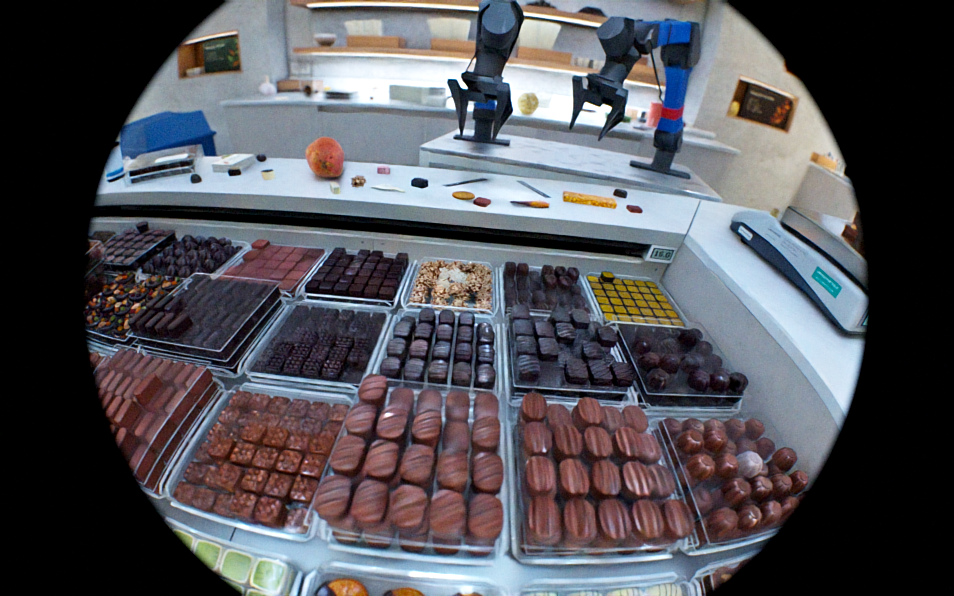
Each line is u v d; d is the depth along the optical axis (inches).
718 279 22.05
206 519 11.47
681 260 26.63
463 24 78.38
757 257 23.86
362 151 74.58
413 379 17.24
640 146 71.72
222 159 30.13
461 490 11.38
